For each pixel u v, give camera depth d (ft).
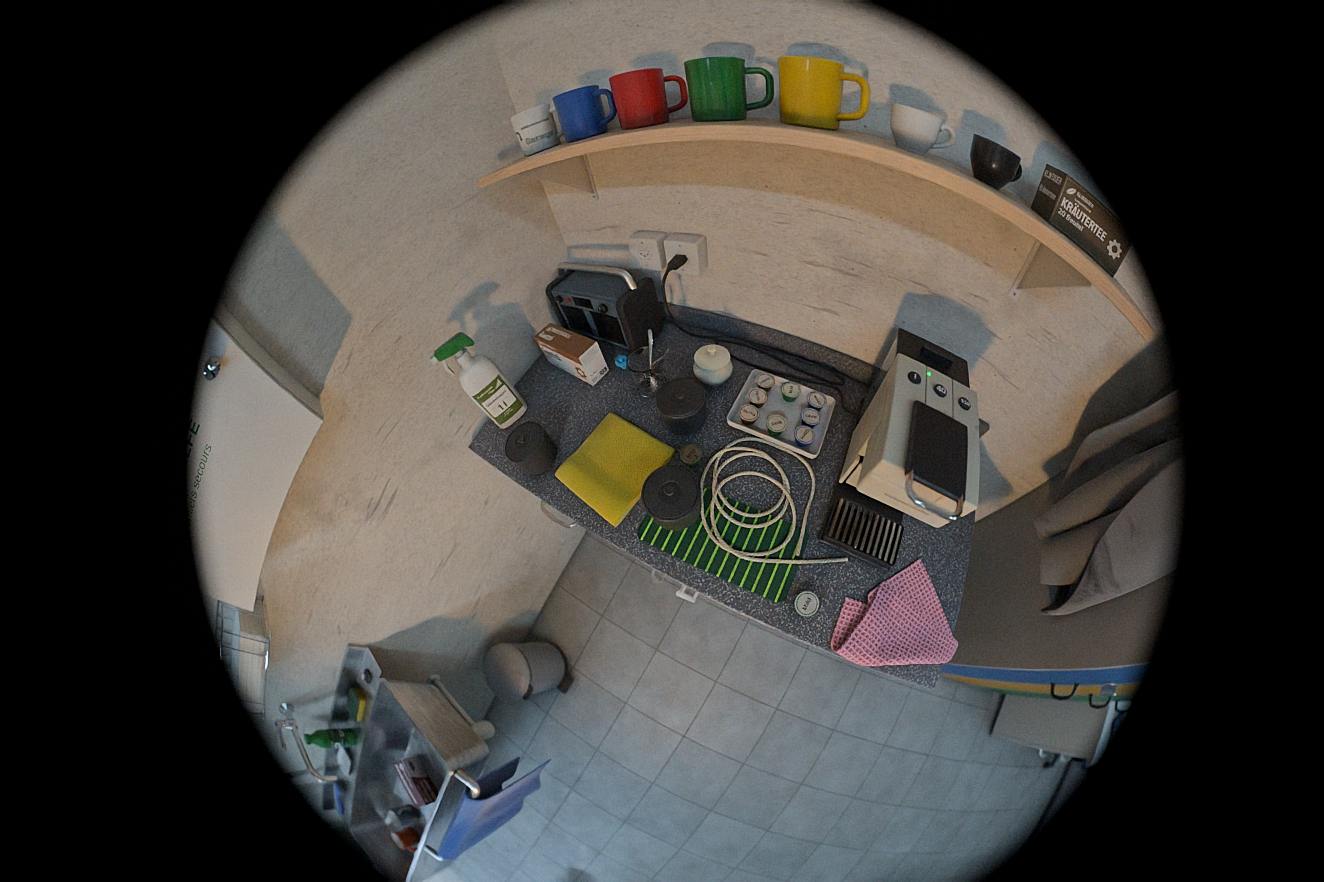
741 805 2.913
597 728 3.650
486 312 2.056
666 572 1.754
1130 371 0.517
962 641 2.029
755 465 1.977
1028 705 2.068
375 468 1.627
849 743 3.136
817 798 2.791
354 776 0.982
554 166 1.362
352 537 1.522
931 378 1.183
